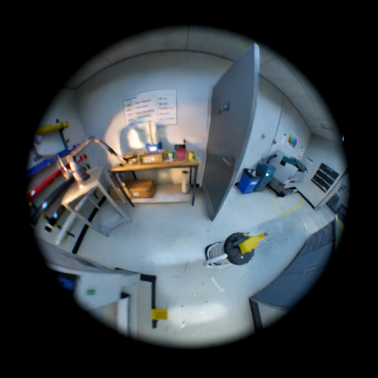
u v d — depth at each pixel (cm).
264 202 152.3
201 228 115.9
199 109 92.2
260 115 88.5
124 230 101.6
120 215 102.3
